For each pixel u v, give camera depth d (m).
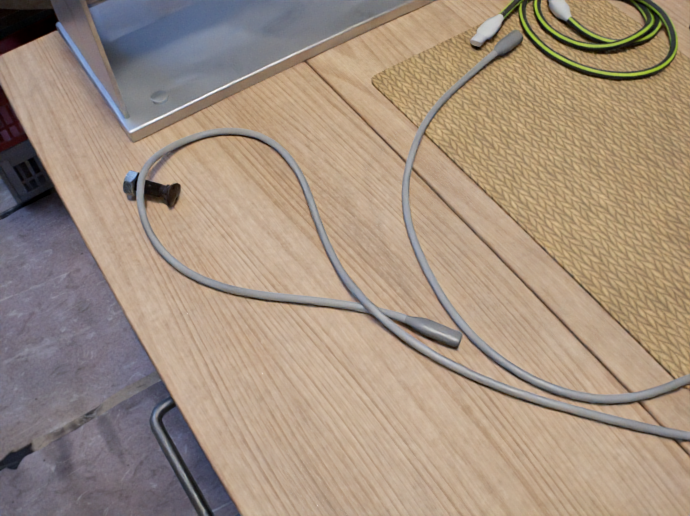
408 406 0.421
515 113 0.550
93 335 1.442
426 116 0.544
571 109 0.550
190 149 0.545
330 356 0.441
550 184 0.508
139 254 0.490
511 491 0.389
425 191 0.513
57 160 0.545
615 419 0.404
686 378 0.414
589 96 0.558
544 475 0.394
